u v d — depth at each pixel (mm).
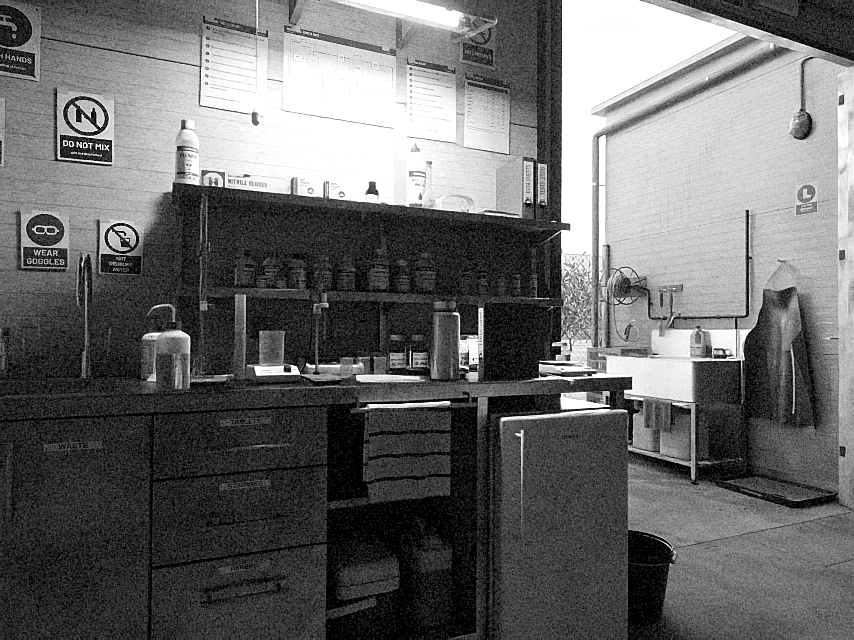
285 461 1443
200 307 1549
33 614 1222
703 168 4593
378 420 1483
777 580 2431
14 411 1205
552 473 1726
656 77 4920
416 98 2204
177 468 1340
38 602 1225
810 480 3804
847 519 3236
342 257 1994
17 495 1212
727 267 4387
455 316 1709
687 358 4590
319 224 2049
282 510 1439
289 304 2002
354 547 1738
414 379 1705
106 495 1280
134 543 1302
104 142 1768
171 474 1335
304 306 2024
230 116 1927
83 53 1752
